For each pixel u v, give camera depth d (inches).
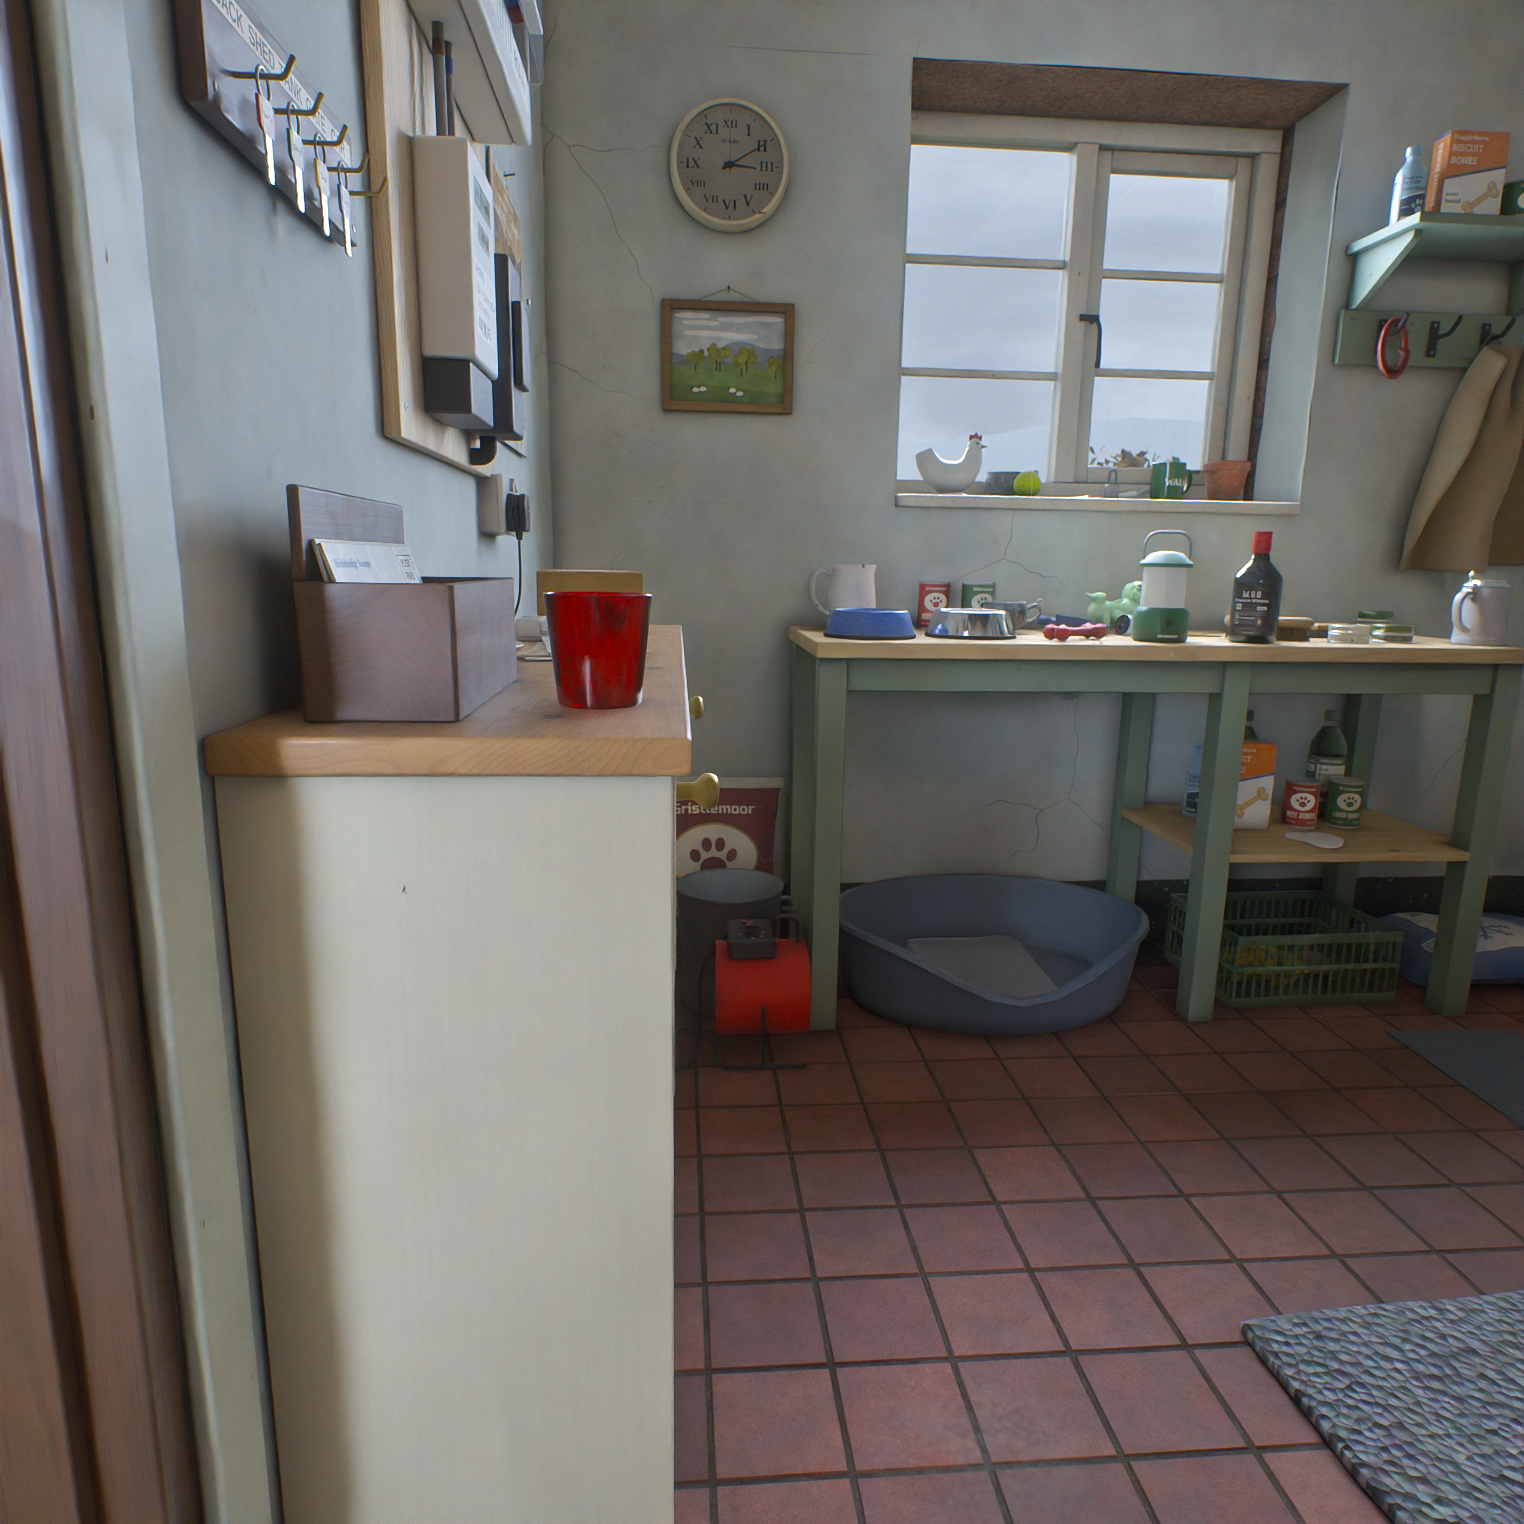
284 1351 27.36
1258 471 103.77
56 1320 20.42
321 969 25.30
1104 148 99.30
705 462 91.68
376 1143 26.36
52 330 18.02
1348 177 91.34
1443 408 96.43
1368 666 81.74
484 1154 26.68
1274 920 101.18
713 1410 46.15
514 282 49.95
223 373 25.00
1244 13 87.95
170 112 22.37
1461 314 93.84
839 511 93.59
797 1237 58.11
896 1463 43.60
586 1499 29.12
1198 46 88.06
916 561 95.16
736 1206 60.80
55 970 19.40
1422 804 104.61
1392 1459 43.35
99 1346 21.07
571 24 83.81
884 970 84.22
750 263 88.69
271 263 28.31
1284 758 102.17
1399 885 106.11
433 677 25.82
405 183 38.94
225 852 24.51
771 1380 47.90
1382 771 103.26
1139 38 87.49
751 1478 42.83
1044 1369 48.86
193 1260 22.24
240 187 26.08
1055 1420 45.94
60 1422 20.74
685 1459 43.63
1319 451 96.13
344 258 34.18
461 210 40.17
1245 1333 50.83
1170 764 101.18
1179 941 97.79
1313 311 95.00
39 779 18.66
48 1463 20.90
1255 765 90.76
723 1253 56.65
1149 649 78.30
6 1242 19.85
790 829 97.36
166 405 21.99
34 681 18.30
